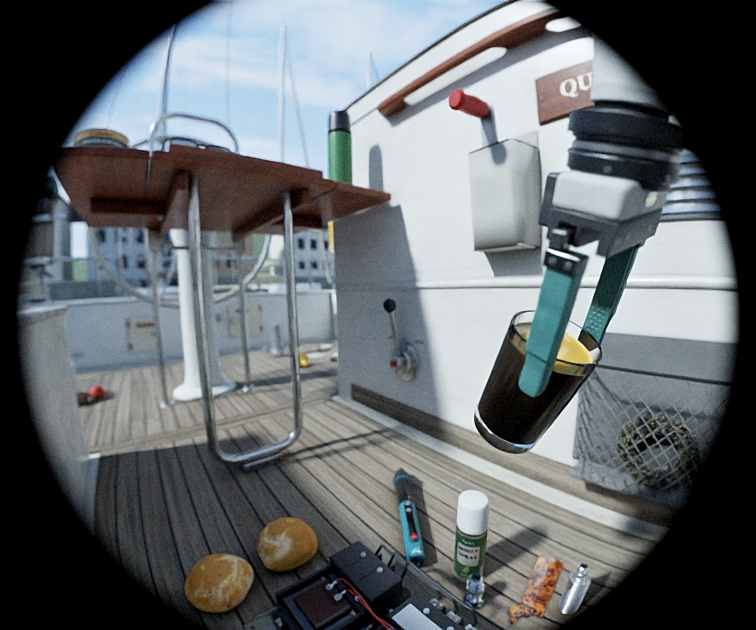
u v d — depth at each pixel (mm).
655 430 407
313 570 457
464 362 778
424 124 806
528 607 364
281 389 1381
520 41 563
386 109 861
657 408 465
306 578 383
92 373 1630
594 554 442
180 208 863
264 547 456
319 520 576
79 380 1481
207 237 1282
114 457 765
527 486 662
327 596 356
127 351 1847
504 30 547
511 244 586
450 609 381
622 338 505
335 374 1604
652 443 471
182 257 1255
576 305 565
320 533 541
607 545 455
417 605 328
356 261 1098
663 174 135
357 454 824
